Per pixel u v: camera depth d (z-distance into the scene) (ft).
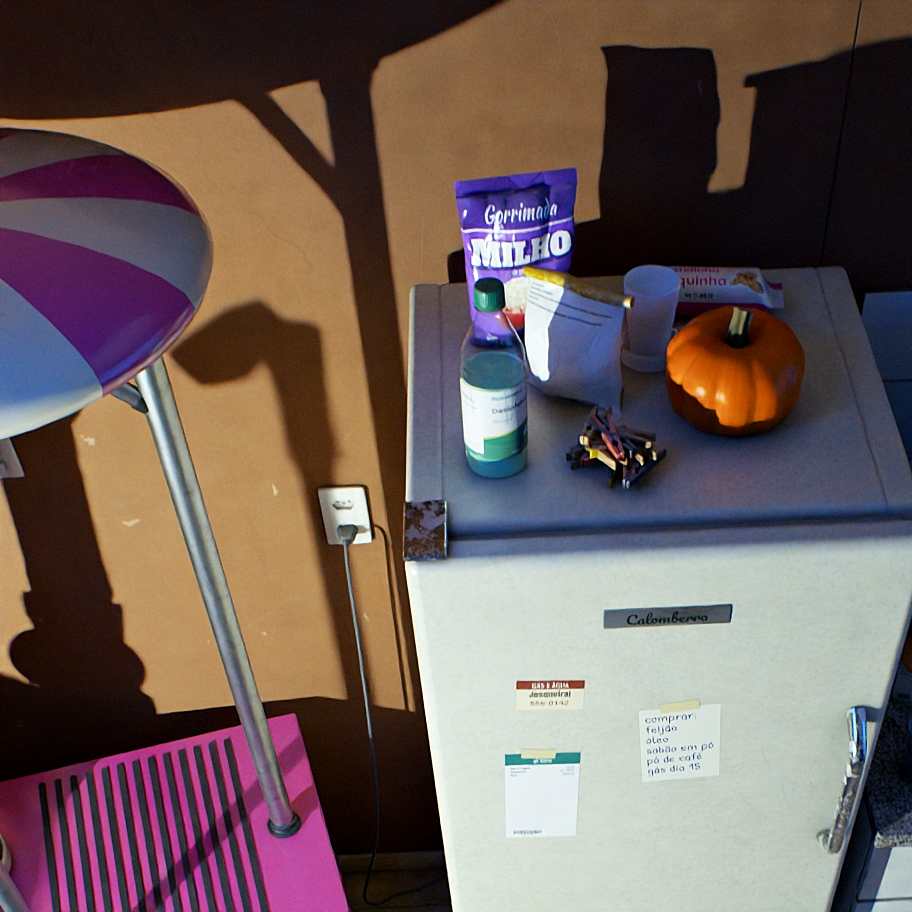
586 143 5.806
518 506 5.157
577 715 5.698
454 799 6.123
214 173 5.831
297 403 6.791
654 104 5.688
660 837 6.443
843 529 5.056
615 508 5.140
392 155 5.807
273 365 6.608
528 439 5.399
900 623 5.347
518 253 5.393
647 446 5.136
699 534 5.053
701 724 5.783
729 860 6.629
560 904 6.873
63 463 7.015
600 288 5.132
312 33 5.396
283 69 5.501
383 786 9.327
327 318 6.417
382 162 5.829
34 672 8.252
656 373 5.646
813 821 6.399
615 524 5.131
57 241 4.617
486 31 5.423
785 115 5.752
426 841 9.875
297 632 8.088
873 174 5.981
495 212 5.307
